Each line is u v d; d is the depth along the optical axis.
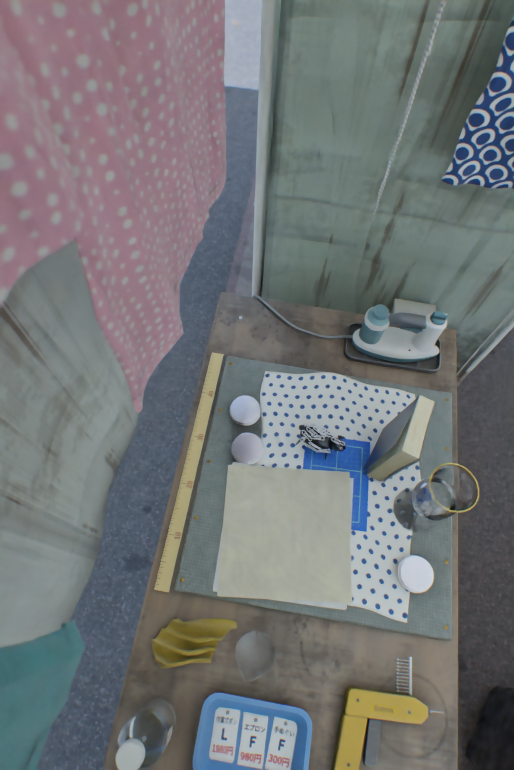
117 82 0.282
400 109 0.830
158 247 0.417
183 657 0.797
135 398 0.446
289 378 1.019
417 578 0.833
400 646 0.817
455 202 0.986
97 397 0.738
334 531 0.881
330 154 0.938
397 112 0.835
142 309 0.410
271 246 1.200
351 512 0.898
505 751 1.177
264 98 0.860
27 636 0.655
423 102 0.814
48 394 0.595
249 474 0.920
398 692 0.787
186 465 0.941
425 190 0.976
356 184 0.988
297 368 1.032
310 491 0.911
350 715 0.751
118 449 0.902
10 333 0.484
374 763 0.729
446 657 0.811
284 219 1.113
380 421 0.984
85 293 0.640
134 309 0.396
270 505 0.900
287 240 1.174
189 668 0.792
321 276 1.274
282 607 0.827
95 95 0.257
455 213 1.010
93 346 0.682
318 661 0.803
